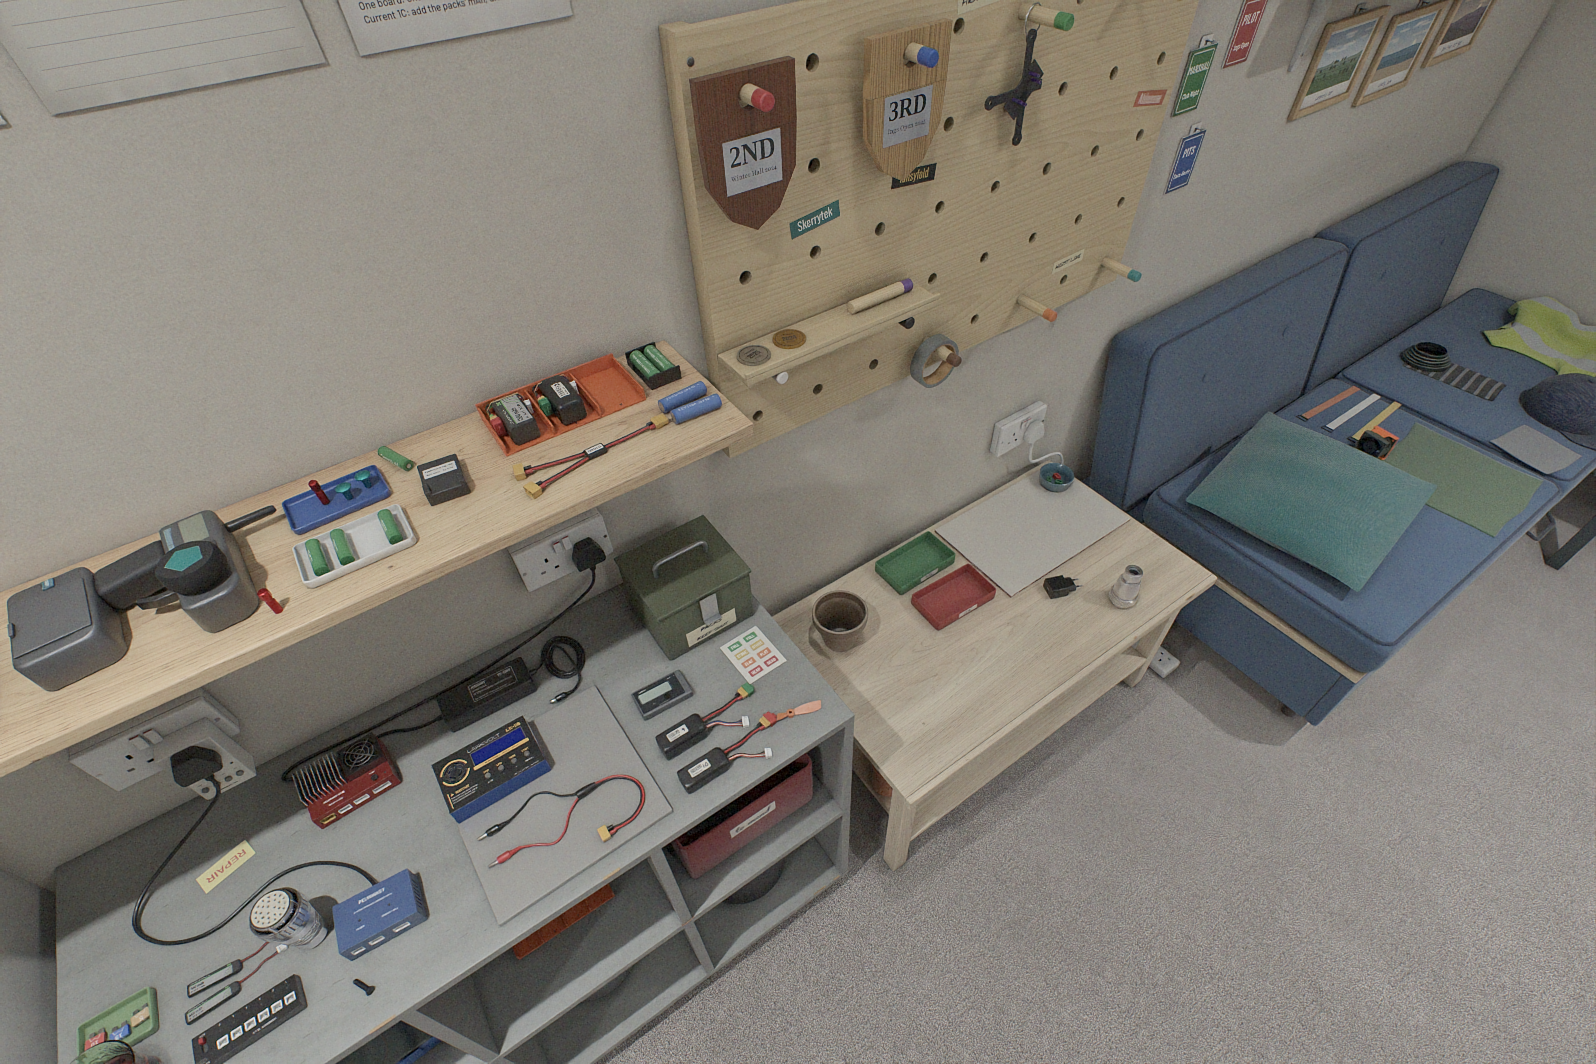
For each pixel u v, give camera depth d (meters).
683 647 1.212
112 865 1.020
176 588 0.704
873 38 0.897
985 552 1.745
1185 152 1.529
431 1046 1.140
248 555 0.811
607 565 1.286
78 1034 0.874
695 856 1.239
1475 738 1.888
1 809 0.929
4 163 0.609
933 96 0.994
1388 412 2.087
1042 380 1.751
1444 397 2.127
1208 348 1.853
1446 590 1.673
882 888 1.686
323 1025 0.885
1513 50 2.165
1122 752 1.889
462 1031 1.033
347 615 0.768
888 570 1.723
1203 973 1.555
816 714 1.144
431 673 1.202
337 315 0.816
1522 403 2.094
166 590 0.781
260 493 0.879
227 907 0.978
